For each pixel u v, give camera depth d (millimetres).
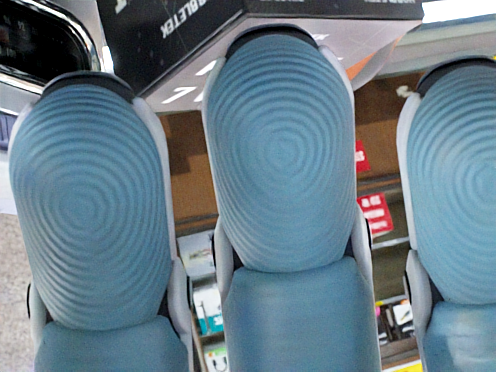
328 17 190
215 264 93
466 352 85
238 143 78
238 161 79
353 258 90
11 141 76
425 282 88
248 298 89
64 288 78
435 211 79
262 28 84
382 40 215
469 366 85
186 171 3208
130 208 73
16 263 2667
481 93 75
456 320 85
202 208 3192
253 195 81
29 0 204
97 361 81
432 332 87
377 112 3531
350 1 195
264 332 88
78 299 79
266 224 83
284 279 87
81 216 72
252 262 88
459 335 85
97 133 71
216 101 79
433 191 78
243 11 177
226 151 79
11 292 2642
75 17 217
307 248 85
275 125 76
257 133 77
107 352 81
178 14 194
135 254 77
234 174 81
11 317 2624
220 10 182
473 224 78
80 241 74
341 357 88
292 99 76
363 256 91
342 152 81
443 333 86
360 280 90
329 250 87
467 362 85
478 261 81
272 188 80
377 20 199
